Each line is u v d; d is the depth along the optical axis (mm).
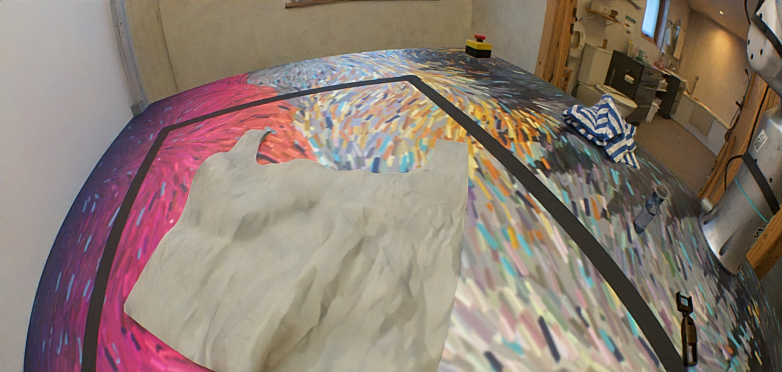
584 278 235
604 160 407
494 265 257
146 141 459
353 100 544
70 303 157
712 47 1852
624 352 163
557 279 238
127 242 252
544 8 950
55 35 176
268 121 484
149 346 163
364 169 371
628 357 158
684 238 255
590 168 385
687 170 1765
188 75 1112
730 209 191
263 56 1235
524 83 684
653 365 141
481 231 290
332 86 609
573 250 264
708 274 195
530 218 304
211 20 994
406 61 774
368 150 405
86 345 130
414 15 1368
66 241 227
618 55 1995
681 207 308
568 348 182
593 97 1978
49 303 137
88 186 338
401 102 537
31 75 134
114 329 161
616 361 159
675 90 2502
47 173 218
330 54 1369
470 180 356
